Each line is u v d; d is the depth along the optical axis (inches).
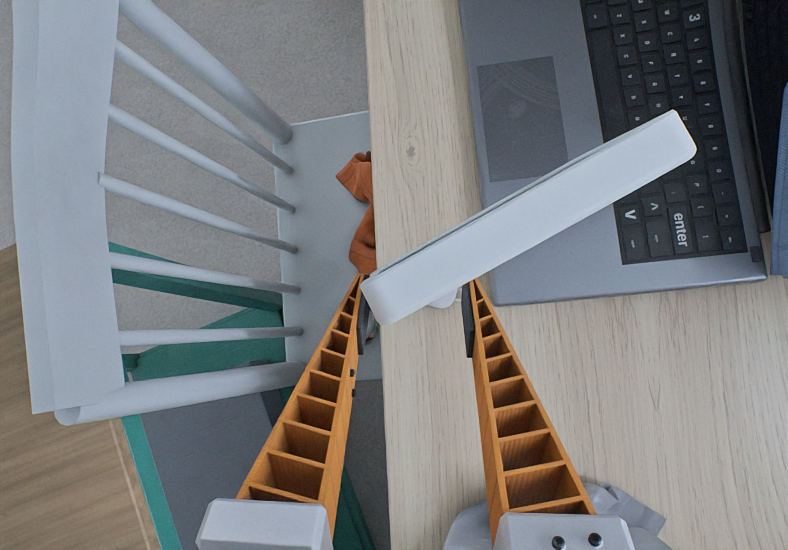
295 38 51.20
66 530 16.70
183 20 53.35
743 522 15.11
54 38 14.66
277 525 4.20
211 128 51.38
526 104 16.85
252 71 51.46
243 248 49.43
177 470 37.64
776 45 14.97
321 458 5.41
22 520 16.96
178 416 38.10
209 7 53.08
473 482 16.33
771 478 15.14
